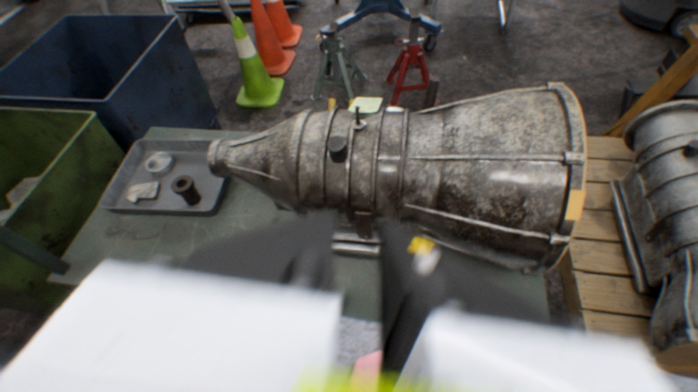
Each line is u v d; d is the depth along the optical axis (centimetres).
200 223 99.5
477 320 7.1
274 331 5.7
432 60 219.7
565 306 127.6
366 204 69.6
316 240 9.7
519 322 7.3
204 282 6.6
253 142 78.1
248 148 78.0
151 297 5.8
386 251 11.1
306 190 71.3
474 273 9.5
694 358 88.3
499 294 8.5
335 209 72.3
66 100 122.7
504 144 59.5
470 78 206.5
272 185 75.0
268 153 73.9
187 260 7.3
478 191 60.9
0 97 127.3
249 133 119.4
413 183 65.8
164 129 124.4
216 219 99.8
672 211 103.9
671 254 101.9
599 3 240.8
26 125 128.2
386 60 223.9
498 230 61.6
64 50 161.6
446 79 207.9
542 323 7.4
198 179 108.8
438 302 7.5
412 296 7.9
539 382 5.8
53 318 5.3
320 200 70.4
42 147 137.7
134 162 113.0
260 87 203.9
